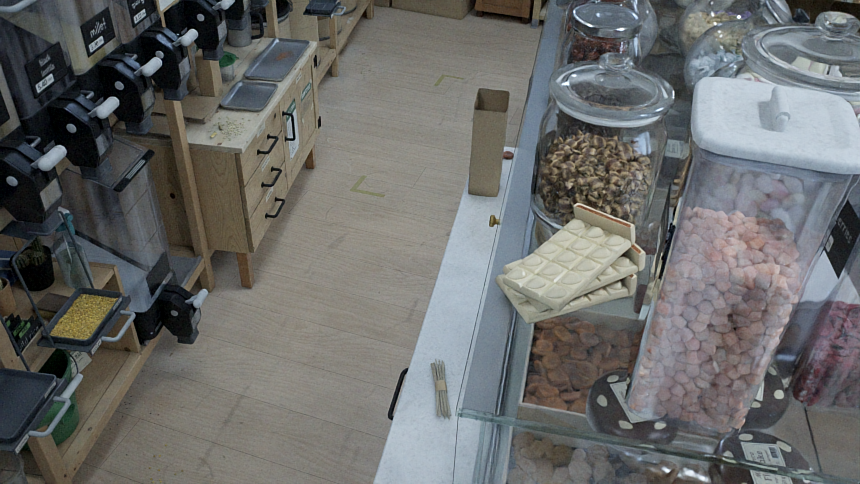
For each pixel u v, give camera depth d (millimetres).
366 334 2585
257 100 2651
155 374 2408
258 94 2690
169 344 2518
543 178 909
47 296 1900
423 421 1252
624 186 849
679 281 586
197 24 2237
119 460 2142
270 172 2728
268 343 2536
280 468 2137
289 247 2966
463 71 4362
